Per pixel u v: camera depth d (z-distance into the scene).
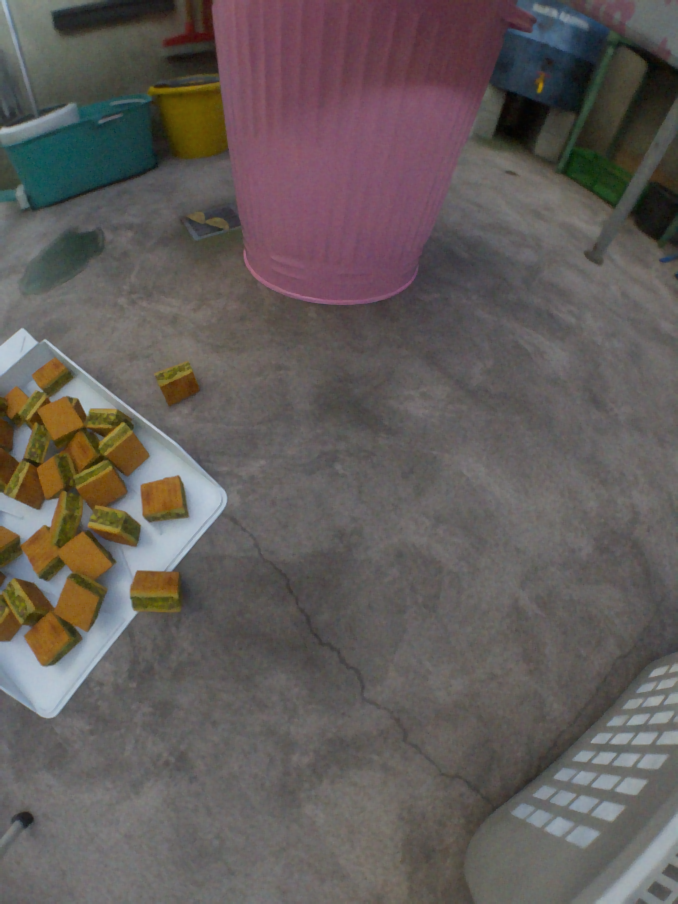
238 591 0.456
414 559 0.497
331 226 0.546
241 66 0.342
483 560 0.504
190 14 0.756
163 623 0.427
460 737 0.395
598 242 0.911
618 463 0.606
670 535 0.549
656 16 0.171
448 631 0.456
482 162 1.263
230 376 0.603
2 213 0.870
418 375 0.641
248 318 0.668
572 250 0.969
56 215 0.844
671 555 0.531
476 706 0.414
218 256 0.754
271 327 0.662
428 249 0.839
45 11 0.540
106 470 0.447
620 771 0.259
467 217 0.959
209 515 0.490
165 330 0.640
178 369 0.542
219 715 0.386
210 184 0.933
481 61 0.328
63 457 0.444
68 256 0.741
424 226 0.603
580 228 1.075
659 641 0.460
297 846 0.319
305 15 0.257
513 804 0.335
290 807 0.342
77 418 0.462
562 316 0.784
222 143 1.036
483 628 0.461
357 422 0.585
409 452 0.570
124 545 0.461
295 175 0.470
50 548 0.414
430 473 0.557
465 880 0.302
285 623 0.445
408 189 0.500
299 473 0.537
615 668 0.441
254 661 0.420
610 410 0.664
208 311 0.670
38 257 0.740
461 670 0.434
